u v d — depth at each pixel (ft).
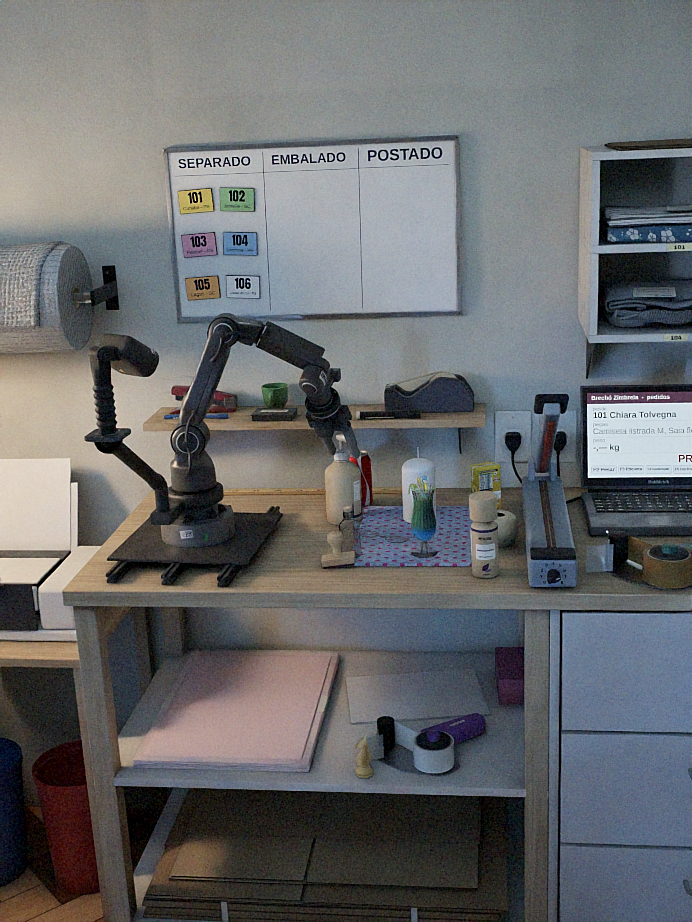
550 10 7.743
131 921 7.897
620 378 8.395
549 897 7.439
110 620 8.464
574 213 8.101
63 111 8.321
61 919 8.612
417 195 8.155
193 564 7.477
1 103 8.358
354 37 7.940
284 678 8.697
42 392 8.961
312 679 8.662
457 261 8.242
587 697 6.947
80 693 7.981
